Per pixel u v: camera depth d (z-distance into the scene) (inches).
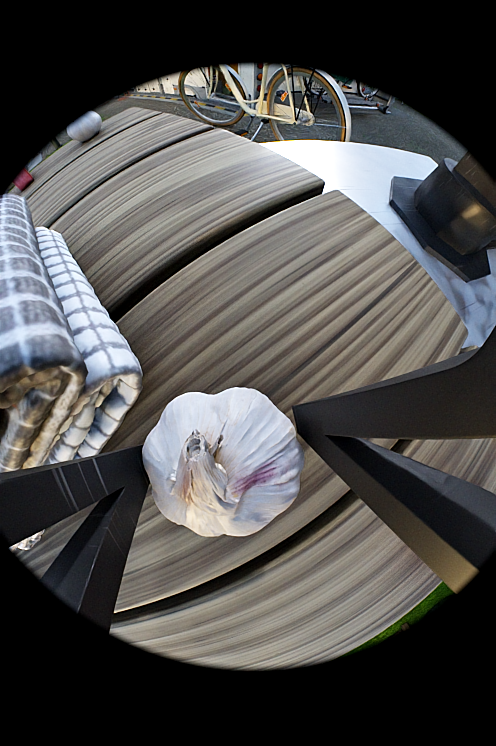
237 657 2.23
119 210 4.00
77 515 2.89
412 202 7.37
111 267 3.71
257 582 2.74
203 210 3.93
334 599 2.63
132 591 2.62
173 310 3.54
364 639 2.28
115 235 3.86
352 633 2.36
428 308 3.63
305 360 3.43
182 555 2.86
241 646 2.34
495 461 3.03
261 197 4.00
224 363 3.41
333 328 3.52
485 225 4.76
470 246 6.18
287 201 4.23
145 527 2.94
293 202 4.39
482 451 3.09
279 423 2.11
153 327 3.50
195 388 3.35
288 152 8.18
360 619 2.46
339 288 3.64
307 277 3.66
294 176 4.17
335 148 8.46
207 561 2.85
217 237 4.04
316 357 3.44
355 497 3.24
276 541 2.95
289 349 3.45
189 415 2.03
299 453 2.25
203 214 3.90
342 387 3.36
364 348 3.47
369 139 47.60
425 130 58.03
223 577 3.13
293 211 3.94
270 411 2.18
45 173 4.84
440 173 5.03
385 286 3.67
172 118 5.10
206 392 3.34
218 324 3.51
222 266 3.68
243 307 3.55
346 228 3.89
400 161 8.66
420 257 7.13
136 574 2.72
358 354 3.45
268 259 3.71
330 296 3.61
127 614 2.66
